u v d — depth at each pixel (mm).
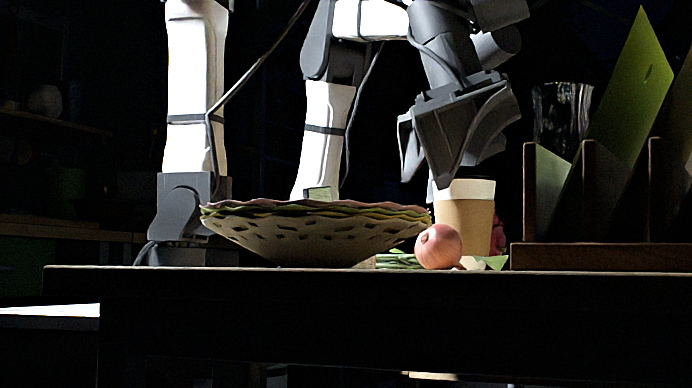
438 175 959
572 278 513
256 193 4898
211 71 1066
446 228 892
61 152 3239
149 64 4197
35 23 3142
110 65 3972
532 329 549
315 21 1466
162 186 1053
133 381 663
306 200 627
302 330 607
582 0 4332
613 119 603
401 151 1201
